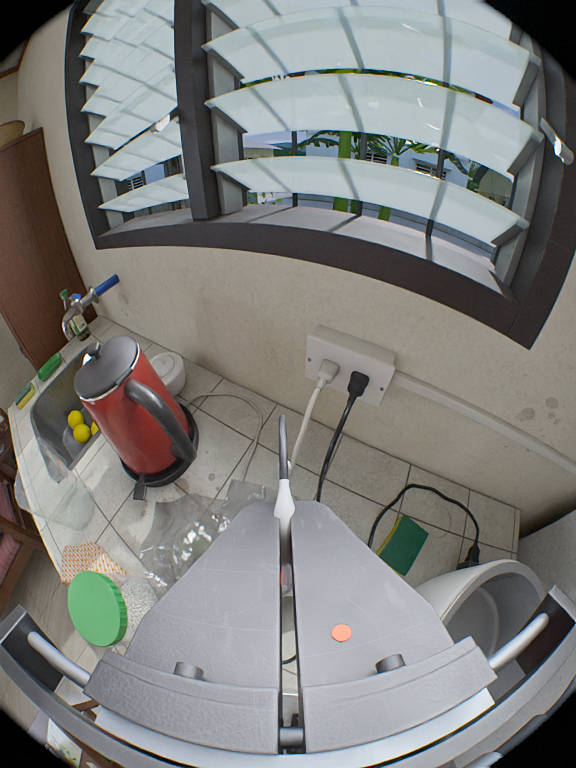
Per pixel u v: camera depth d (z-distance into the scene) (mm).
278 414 483
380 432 395
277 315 351
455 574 188
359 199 273
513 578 136
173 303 474
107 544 301
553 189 61
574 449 155
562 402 153
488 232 179
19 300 476
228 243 305
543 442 198
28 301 516
